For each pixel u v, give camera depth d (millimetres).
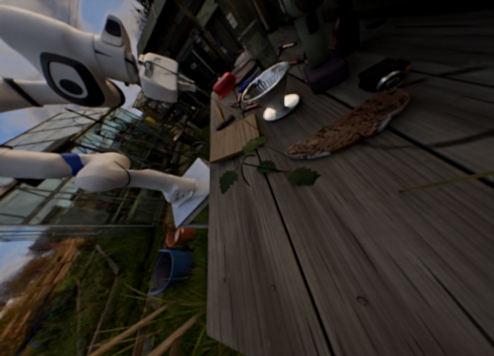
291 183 218
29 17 211
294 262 175
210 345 895
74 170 438
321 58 249
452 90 152
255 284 194
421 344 100
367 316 120
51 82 254
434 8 200
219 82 676
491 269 96
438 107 153
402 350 103
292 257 179
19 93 302
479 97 136
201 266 1144
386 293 119
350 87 241
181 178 642
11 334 5365
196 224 655
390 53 221
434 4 198
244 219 260
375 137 180
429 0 199
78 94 277
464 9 179
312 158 226
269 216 228
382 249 132
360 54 260
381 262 129
